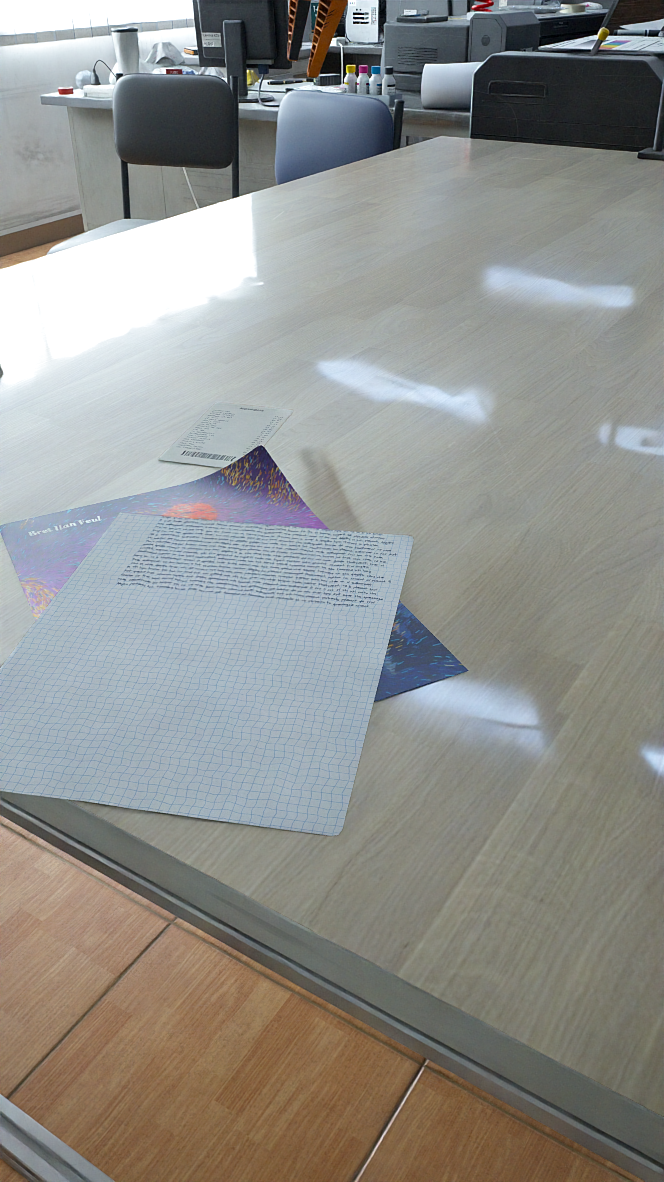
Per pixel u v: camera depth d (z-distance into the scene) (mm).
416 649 571
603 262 1270
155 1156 1109
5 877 1452
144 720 521
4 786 483
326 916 415
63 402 899
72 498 739
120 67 3410
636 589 622
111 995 1284
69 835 522
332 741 506
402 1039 429
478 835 452
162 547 673
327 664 560
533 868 435
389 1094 1166
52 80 4449
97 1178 882
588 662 559
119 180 3526
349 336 1039
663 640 576
